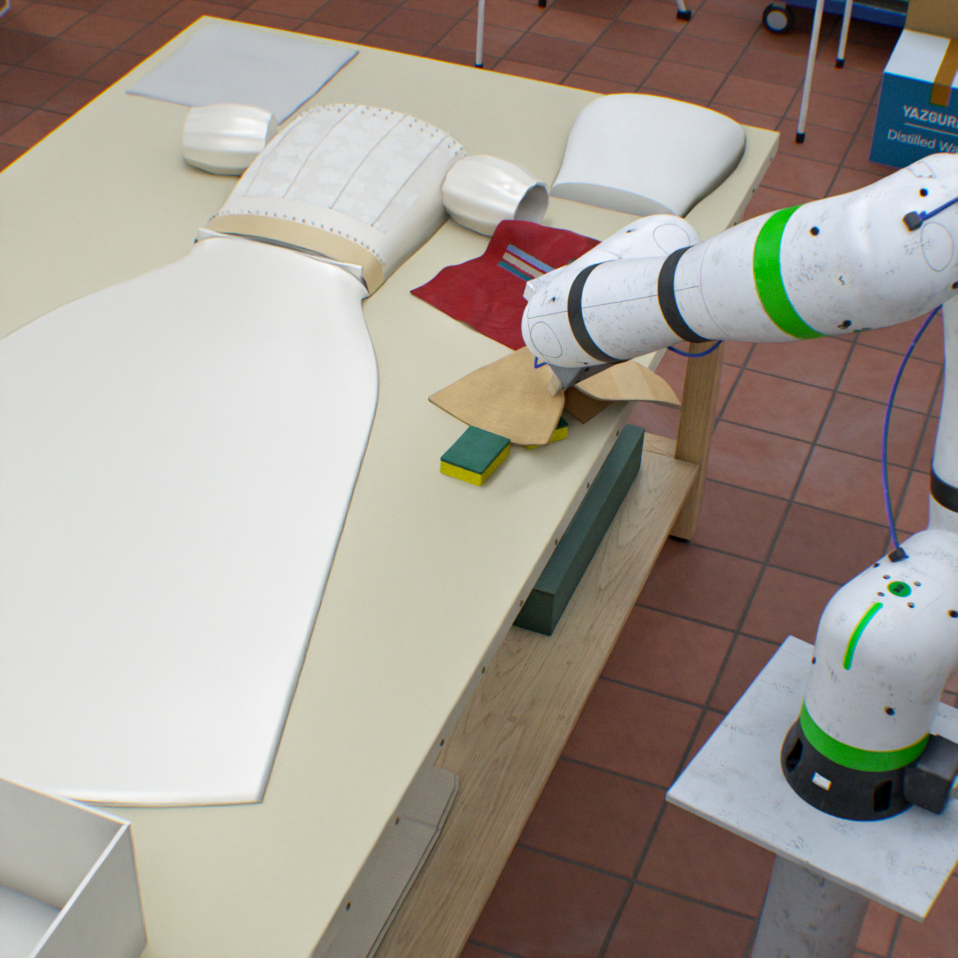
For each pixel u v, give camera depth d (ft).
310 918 5.484
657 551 10.288
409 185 8.612
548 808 9.576
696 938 8.914
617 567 10.160
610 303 5.867
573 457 7.391
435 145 8.868
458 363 7.894
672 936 8.921
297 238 8.287
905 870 5.766
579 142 9.273
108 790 5.836
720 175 9.255
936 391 12.829
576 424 7.572
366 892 8.224
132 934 5.239
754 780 6.067
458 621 6.585
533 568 6.842
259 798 5.854
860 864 5.783
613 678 10.385
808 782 5.965
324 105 9.140
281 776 5.948
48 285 8.281
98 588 6.624
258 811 5.821
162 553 6.795
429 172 8.734
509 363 7.662
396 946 8.021
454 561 6.848
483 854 8.472
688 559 11.246
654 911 9.045
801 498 11.776
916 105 15.110
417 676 6.350
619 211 9.011
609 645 9.651
